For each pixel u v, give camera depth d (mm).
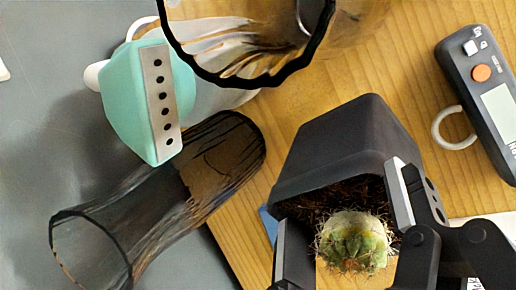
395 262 361
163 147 194
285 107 340
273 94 340
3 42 310
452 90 279
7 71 302
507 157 250
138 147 192
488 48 232
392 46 284
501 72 234
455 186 308
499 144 249
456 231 111
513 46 253
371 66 296
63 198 315
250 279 451
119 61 174
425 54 277
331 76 312
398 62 287
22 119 305
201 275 433
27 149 301
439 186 313
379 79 297
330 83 315
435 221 119
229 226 429
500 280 89
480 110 245
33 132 310
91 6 410
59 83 346
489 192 299
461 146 268
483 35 230
